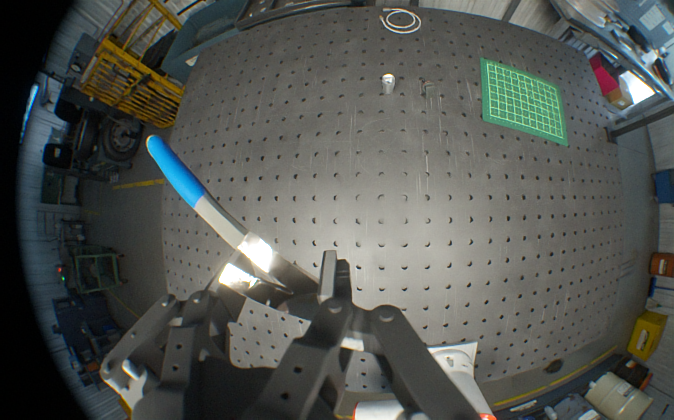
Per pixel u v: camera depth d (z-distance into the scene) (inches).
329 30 20.36
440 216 18.53
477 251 18.25
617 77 37.71
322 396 2.10
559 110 19.32
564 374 46.94
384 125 19.22
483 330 17.57
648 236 50.90
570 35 42.23
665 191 43.17
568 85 19.80
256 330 17.60
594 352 47.17
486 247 18.27
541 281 17.90
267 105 19.55
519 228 18.38
